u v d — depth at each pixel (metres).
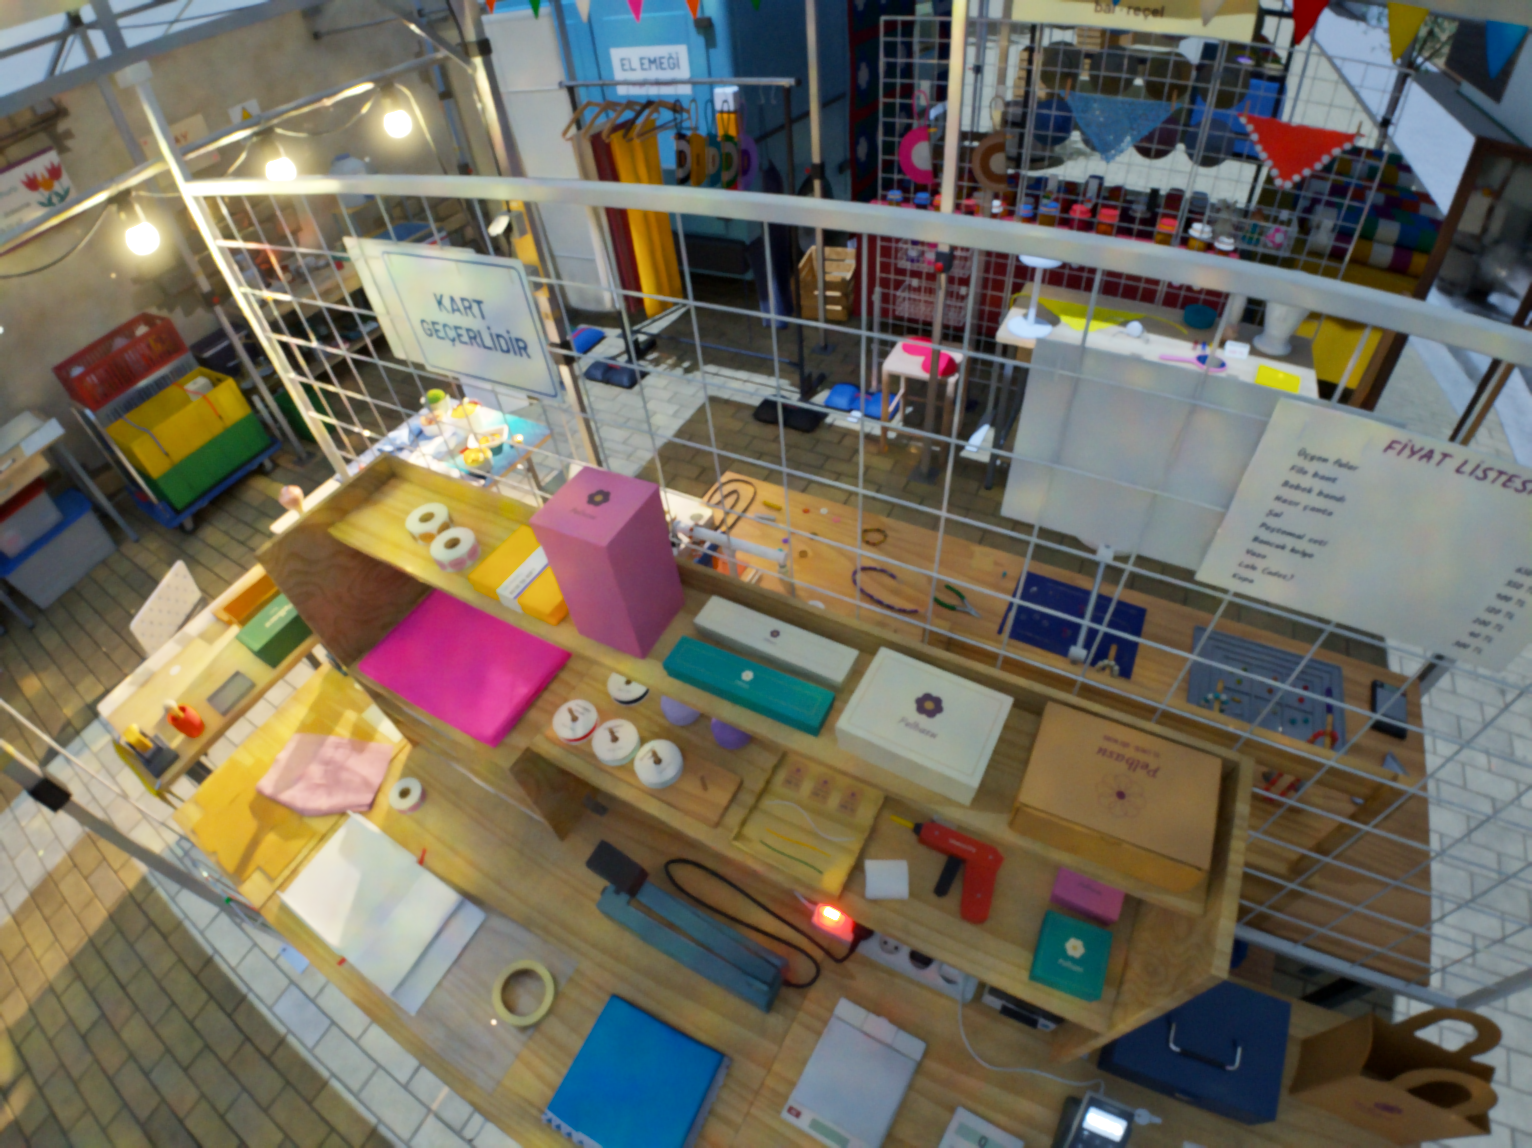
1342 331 2.927
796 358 3.932
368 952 1.135
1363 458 0.496
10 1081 1.512
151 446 2.991
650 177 3.179
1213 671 1.420
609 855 0.994
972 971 0.828
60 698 2.577
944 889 0.887
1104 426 0.610
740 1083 0.994
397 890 1.209
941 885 0.891
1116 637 1.520
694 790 1.021
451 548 1.063
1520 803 1.785
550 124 3.507
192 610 2.671
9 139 2.572
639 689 1.153
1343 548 0.551
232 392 3.279
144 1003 1.713
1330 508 0.536
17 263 2.815
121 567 3.167
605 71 3.607
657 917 1.110
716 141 2.866
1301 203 3.104
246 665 1.667
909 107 3.924
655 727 1.121
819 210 0.591
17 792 2.243
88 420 3.305
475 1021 1.075
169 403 3.310
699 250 4.083
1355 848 1.131
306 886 1.245
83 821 1.215
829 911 1.129
